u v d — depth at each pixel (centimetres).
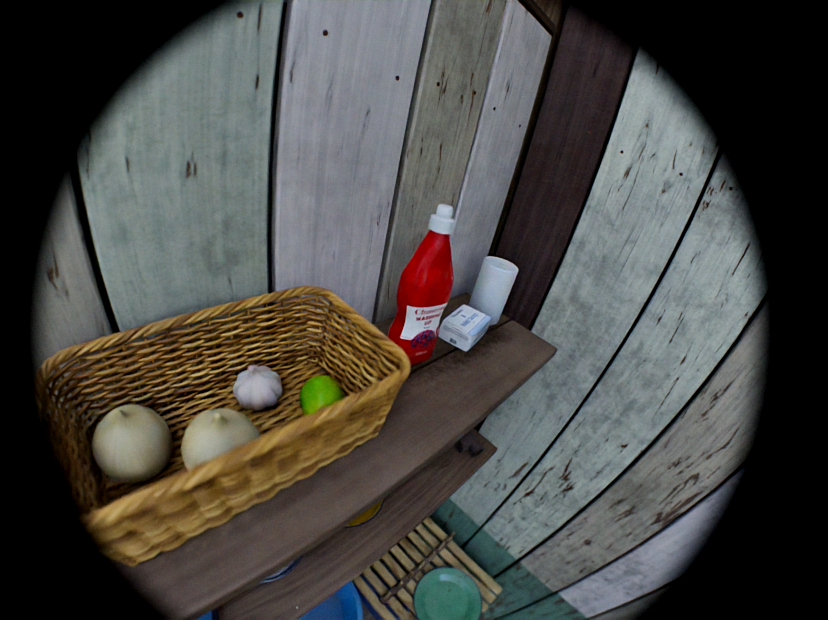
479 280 58.2
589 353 59.8
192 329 29.4
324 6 22.4
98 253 21.5
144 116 18.8
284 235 34.3
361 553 51.5
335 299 36.5
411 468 32.6
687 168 38.0
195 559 20.4
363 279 47.1
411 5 27.2
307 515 26.2
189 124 21.6
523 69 44.6
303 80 25.8
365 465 31.8
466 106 41.5
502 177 57.8
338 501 28.0
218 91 21.6
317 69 26.0
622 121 42.8
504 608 102.1
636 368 53.2
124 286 24.4
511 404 77.7
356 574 48.3
